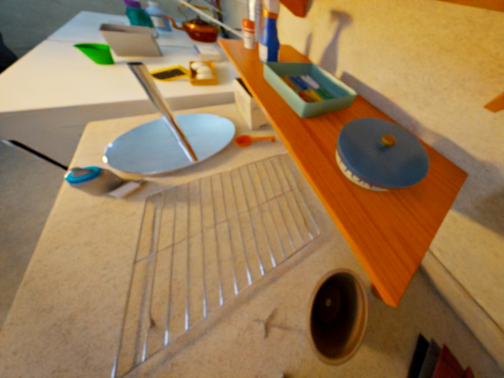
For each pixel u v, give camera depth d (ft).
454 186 0.877
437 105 1.046
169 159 1.572
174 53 3.132
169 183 1.473
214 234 1.269
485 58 0.820
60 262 0.987
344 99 1.130
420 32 1.018
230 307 1.011
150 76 1.241
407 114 1.223
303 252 1.317
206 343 0.895
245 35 1.703
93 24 3.255
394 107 1.294
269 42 1.404
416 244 0.590
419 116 1.155
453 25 0.885
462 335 1.166
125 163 1.447
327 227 1.508
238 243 1.262
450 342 1.124
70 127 1.816
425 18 0.978
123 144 1.577
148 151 1.583
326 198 0.644
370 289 1.239
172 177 1.519
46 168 3.184
